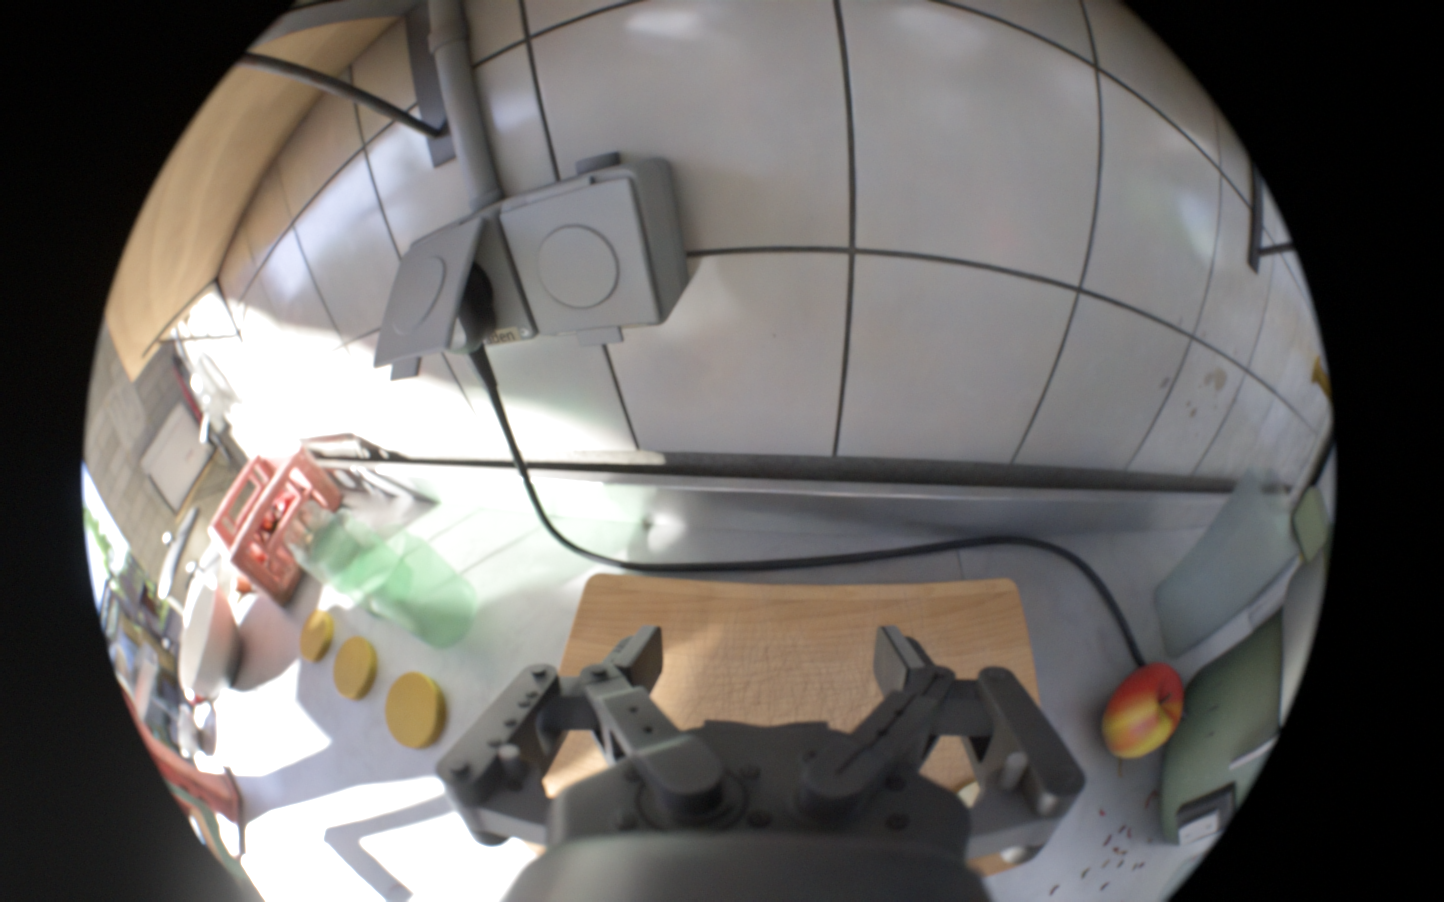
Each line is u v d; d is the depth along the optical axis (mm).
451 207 172
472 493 346
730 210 169
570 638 241
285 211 143
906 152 127
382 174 145
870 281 184
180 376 323
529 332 187
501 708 81
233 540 303
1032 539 250
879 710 74
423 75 94
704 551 302
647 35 99
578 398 280
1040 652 194
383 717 208
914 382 223
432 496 372
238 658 209
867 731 67
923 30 72
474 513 360
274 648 239
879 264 175
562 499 322
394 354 138
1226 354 95
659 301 166
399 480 364
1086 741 134
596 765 181
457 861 133
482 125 131
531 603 284
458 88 104
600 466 340
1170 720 75
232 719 141
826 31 88
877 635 135
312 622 259
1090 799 101
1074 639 190
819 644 220
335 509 383
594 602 259
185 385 370
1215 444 151
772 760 68
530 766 68
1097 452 219
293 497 372
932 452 261
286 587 283
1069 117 72
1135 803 72
